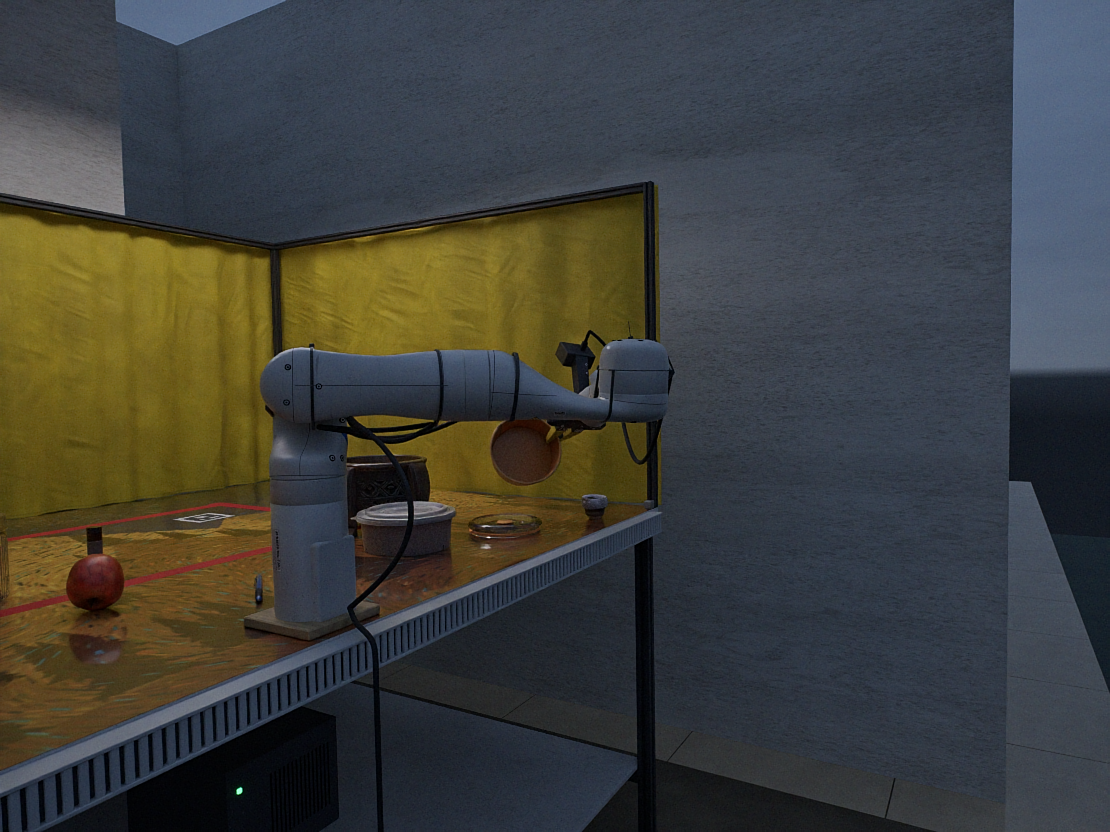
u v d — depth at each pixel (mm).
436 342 2057
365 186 3002
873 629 2104
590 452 1834
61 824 1553
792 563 2210
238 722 732
